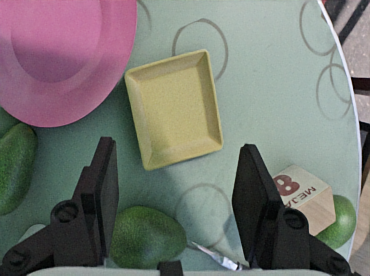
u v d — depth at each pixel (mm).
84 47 251
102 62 250
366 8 947
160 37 260
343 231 269
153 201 303
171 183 300
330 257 86
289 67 278
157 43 262
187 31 261
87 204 95
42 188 288
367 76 1030
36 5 234
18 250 79
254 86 281
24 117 250
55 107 254
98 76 252
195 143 282
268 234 96
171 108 274
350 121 300
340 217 270
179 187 302
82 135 278
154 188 300
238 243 327
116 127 280
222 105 283
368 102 1061
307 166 310
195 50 267
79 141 279
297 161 307
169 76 266
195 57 254
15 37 240
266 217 100
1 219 293
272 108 288
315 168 311
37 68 251
